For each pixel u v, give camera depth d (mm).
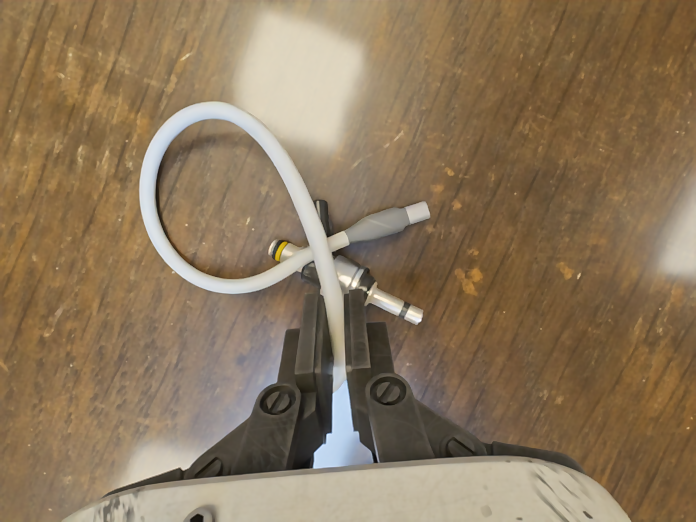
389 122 178
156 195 180
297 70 175
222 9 172
